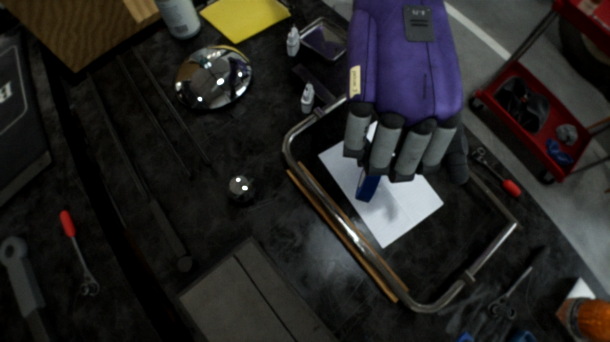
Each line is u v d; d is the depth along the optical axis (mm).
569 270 498
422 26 256
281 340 419
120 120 610
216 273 452
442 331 467
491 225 534
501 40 1920
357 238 483
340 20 717
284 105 622
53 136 597
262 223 534
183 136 595
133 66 665
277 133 598
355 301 487
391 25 256
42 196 545
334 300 488
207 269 458
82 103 629
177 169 569
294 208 544
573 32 1693
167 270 501
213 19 705
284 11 713
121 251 546
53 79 708
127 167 570
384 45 260
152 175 564
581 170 1213
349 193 555
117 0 662
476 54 1854
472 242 522
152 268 501
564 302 451
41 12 535
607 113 1727
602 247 1382
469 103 1674
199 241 520
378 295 490
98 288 473
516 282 483
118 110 620
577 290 458
